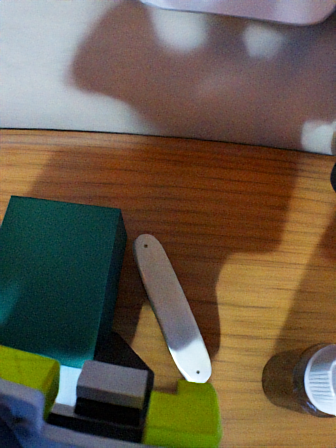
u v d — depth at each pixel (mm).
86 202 231
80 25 174
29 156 246
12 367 89
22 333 154
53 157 246
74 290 165
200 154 251
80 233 178
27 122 255
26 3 161
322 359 125
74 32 179
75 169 242
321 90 202
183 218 228
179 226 226
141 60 196
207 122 243
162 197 235
